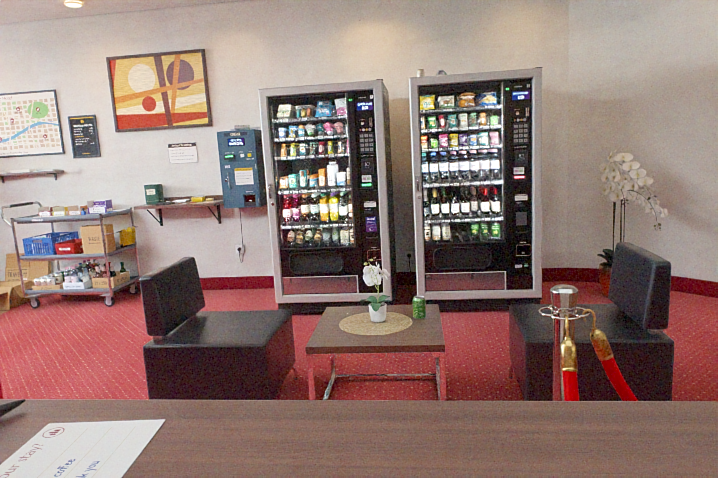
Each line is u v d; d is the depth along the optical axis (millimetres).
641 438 280
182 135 5250
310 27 4926
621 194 4242
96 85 5269
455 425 304
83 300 5346
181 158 5285
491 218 4238
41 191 5535
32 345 4055
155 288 2603
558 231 4968
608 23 4529
